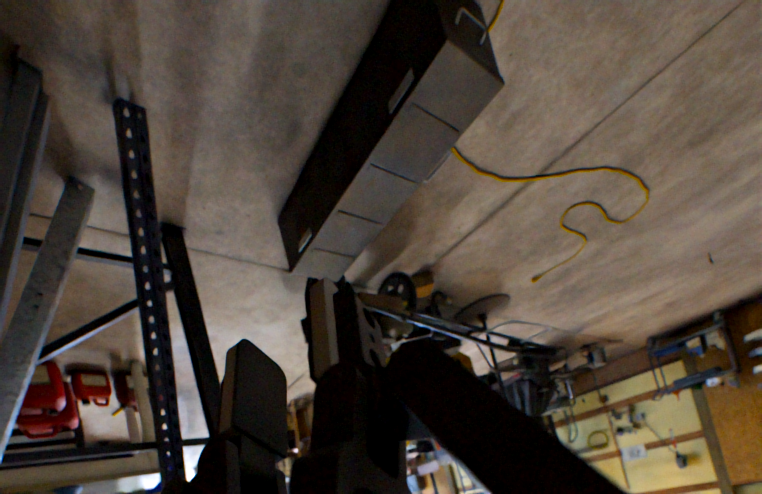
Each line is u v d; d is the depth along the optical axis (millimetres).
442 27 978
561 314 3875
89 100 1124
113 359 2547
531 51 1306
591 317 4205
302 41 1116
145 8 966
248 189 1550
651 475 6647
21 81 971
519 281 2937
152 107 1182
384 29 1113
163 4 968
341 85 1258
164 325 1315
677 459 6148
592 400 7130
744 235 3157
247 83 1184
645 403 6537
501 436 59
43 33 964
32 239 1339
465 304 3089
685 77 1558
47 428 2652
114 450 1372
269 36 1085
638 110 1659
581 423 7337
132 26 993
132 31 1002
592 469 50
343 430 80
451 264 2466
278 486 117
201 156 1370
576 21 1250
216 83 1163
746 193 2535
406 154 1271
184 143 1311
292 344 3001
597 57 1385
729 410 5672
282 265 2057
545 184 1963
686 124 1808
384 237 2046
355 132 1272
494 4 1147
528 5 1172
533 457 55
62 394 2389
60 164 1276
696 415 6071
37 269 1207
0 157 913
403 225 1992
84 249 1434
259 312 2443
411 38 1051
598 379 6999
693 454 6180
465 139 1580
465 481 9534
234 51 1098
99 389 2630
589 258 2862
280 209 1689
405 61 1078
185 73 1119
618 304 4016
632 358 6566
